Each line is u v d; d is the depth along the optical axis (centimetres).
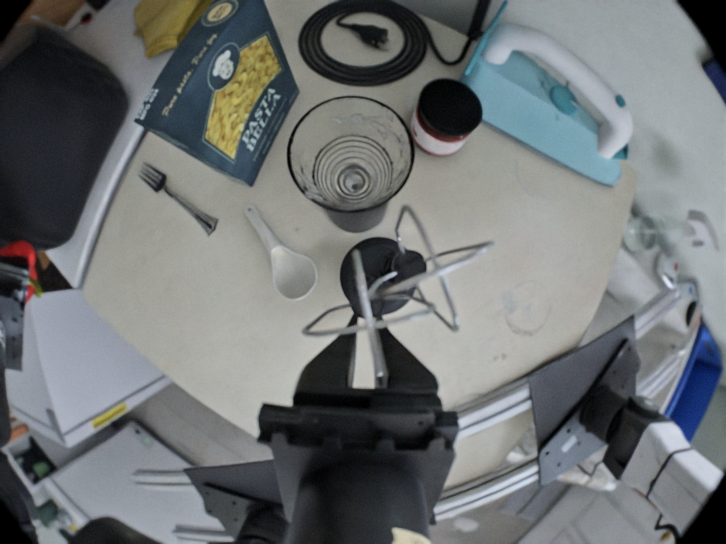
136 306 36.7
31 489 52.2
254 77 24.1
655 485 11.9
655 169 33.8
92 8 33.6
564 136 29.0
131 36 35.7
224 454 138.4
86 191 35.1
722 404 53.4
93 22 35.8
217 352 36.5
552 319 35.2
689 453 10.9
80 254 36.9
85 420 64.4
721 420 49.0
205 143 22.5
